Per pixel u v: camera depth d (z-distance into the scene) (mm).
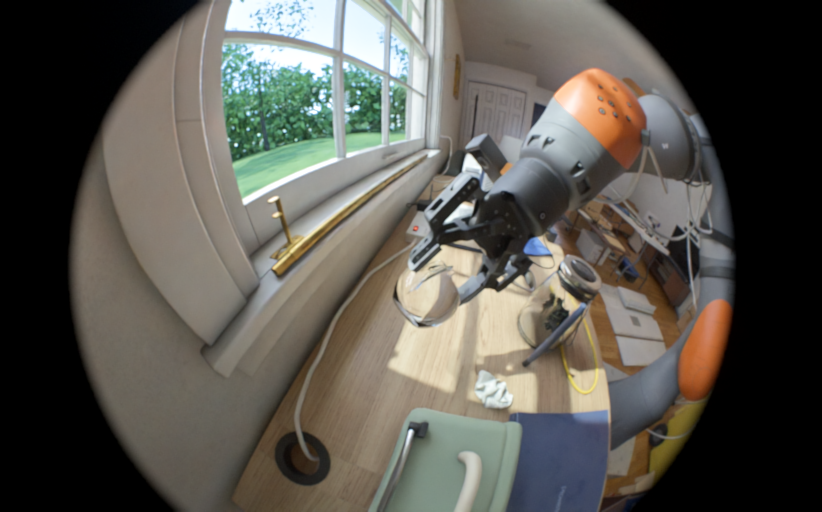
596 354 262
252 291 179
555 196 135
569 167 117
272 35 97
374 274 444
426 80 744
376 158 524
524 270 208
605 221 1749
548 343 222
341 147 370
